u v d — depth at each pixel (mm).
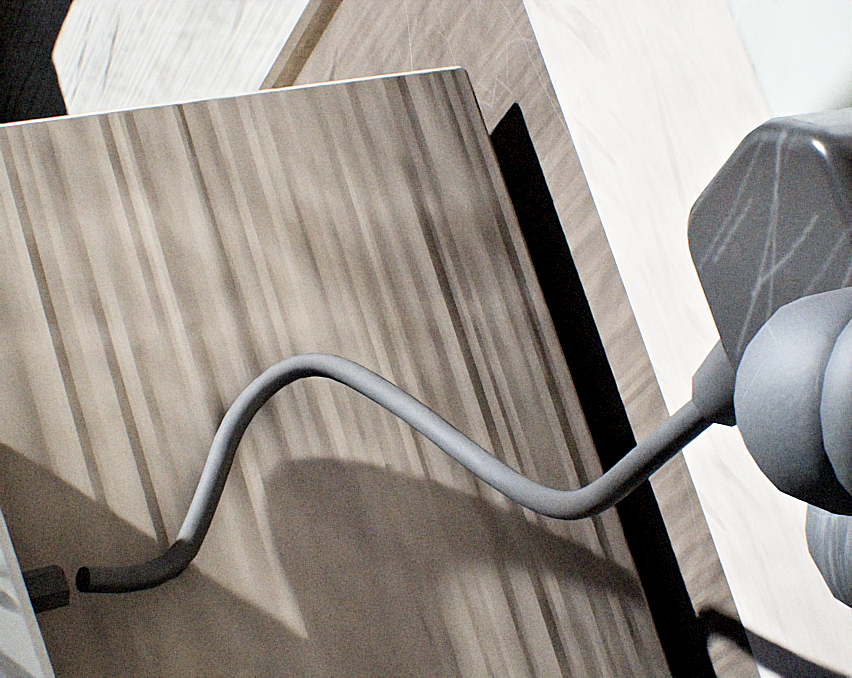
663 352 483
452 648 511
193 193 534
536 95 565
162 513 502
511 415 538
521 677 514
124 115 536
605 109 489
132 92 815
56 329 510
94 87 851
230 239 532
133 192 529
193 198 533
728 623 523
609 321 550
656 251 480
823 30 355
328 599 507
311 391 524
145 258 524
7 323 507
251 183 539
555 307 572
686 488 531
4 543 450
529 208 576
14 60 935
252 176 540
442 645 511
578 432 542
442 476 526
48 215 520
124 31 814
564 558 528
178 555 489
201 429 512
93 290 517
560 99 505
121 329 515
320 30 686
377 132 555
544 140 565
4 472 494
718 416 361
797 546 450
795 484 131
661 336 483
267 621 500
